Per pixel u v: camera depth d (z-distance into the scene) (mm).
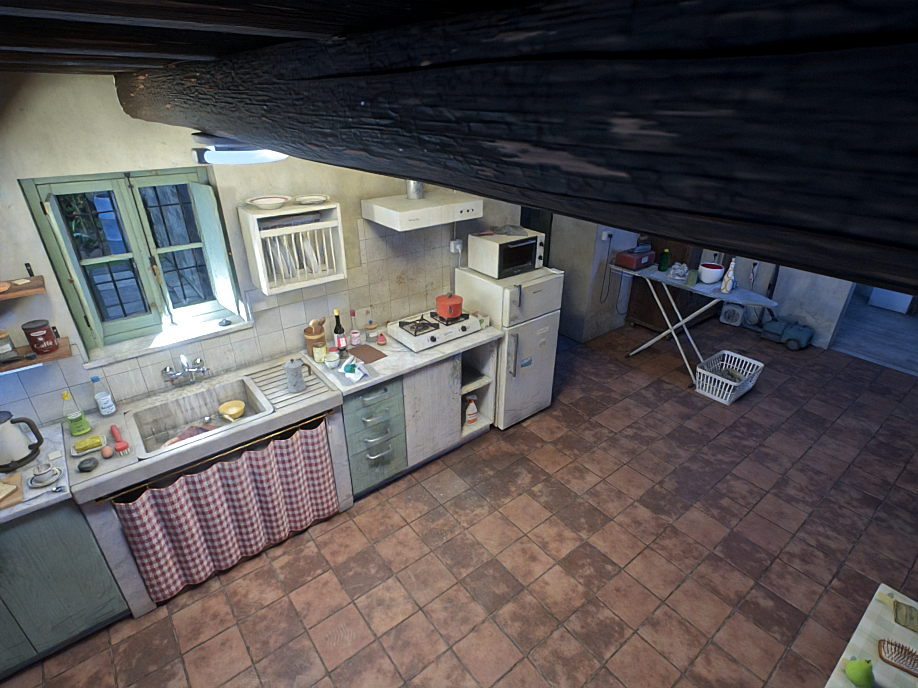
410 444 3174
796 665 2227
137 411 2463
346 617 2419
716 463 3448
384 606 2472
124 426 2352
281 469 2595
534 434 3731
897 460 3486
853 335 5307
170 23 496
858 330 5421
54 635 2171
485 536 2867
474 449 3569
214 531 2464
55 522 2005
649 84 314
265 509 2622
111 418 2409
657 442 3653
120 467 2095
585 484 3254
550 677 2175
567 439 3679
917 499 3149
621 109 331
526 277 3402
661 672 2197
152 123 2191
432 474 3332
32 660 2214
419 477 3305
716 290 4058
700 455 3526
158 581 2375
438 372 3095
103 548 2177
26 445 2112
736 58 275
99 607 2254
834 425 3853
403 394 2979
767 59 264
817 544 2829
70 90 1985
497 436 3712
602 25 330
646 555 2755
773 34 259
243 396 2793
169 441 2457
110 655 2252
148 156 2225
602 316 5165
